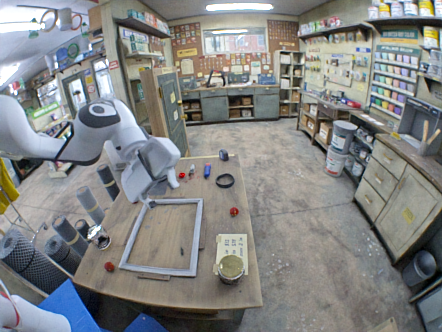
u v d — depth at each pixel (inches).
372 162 51.71
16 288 13.89
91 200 31.53
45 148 11.16
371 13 41.00
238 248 22.81
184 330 33.26
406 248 30.38
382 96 58.13
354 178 75.50
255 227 63.68
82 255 26.23
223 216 28.32
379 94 59.91
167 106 51.00
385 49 47.18
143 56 83.30
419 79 34.25
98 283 17.60
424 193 26.66
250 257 21.37
